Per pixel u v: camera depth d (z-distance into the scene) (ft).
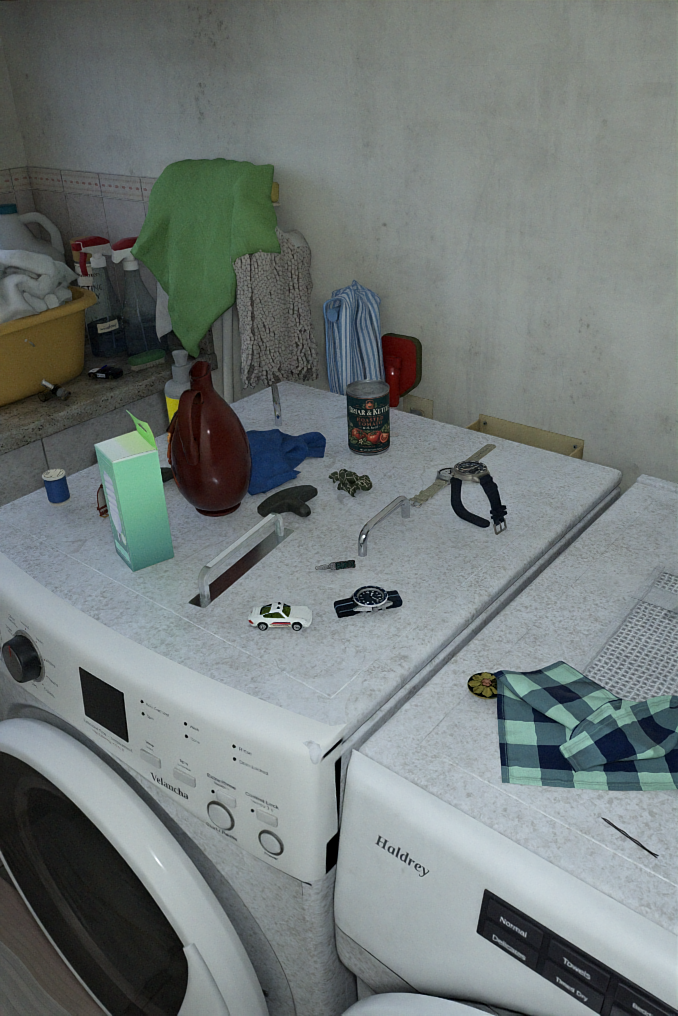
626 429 4.392
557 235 4.201
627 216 3.943
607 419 4.439
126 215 6.272
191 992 2.994
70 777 3.138
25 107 6.568
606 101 3.794
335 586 3.241
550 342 4.469
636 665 2.789
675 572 3.249
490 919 2.204
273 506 3.703
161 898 2.955
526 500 3.773
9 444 5.152
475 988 2.315
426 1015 2.292
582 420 4.537
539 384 4.617
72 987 5.099
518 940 2.156
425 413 5.204
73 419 5.463
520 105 4.053
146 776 3.021
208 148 5.491
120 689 2.922
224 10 4.954
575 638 2.938
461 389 4.972
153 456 3.217
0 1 6.237
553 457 4.149
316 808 2.613
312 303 5.459
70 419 5.445
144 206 6.107
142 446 3.236
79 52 5.910
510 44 3.965
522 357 4.617
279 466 4.025
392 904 2.462
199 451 3.518
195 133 5.511
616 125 3.809
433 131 4.405
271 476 3.992
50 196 6.794
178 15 5.195
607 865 2.141
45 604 3.219
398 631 2.980
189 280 5.397
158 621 3.096
